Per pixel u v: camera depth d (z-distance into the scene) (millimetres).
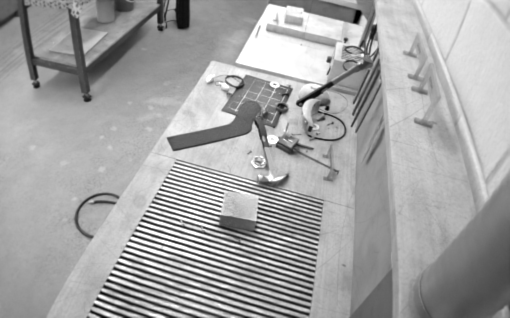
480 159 547
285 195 1116
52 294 1647
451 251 314
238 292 874
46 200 2034
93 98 2760
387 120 612
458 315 300
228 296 864
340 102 1537
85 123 2545
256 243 988
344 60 1562
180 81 3085
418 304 344
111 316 786
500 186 263
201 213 1025
